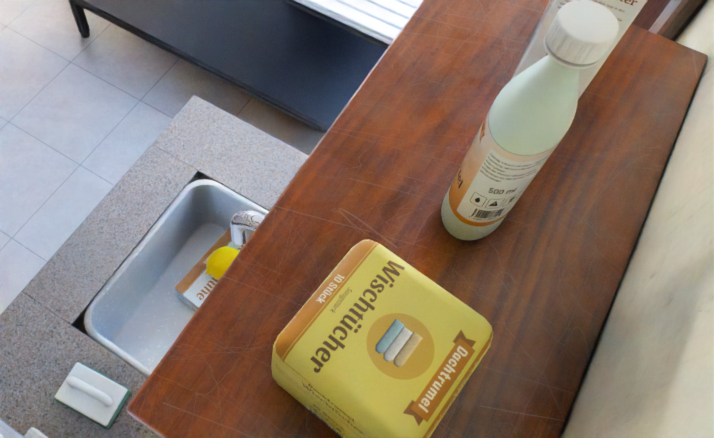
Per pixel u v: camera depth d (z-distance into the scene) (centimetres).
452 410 42.3
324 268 47.3
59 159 223.8
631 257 48.3
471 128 53.7
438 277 47.0
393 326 37.9
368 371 36.6
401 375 36.5
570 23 32.5
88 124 231.4
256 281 46.7
